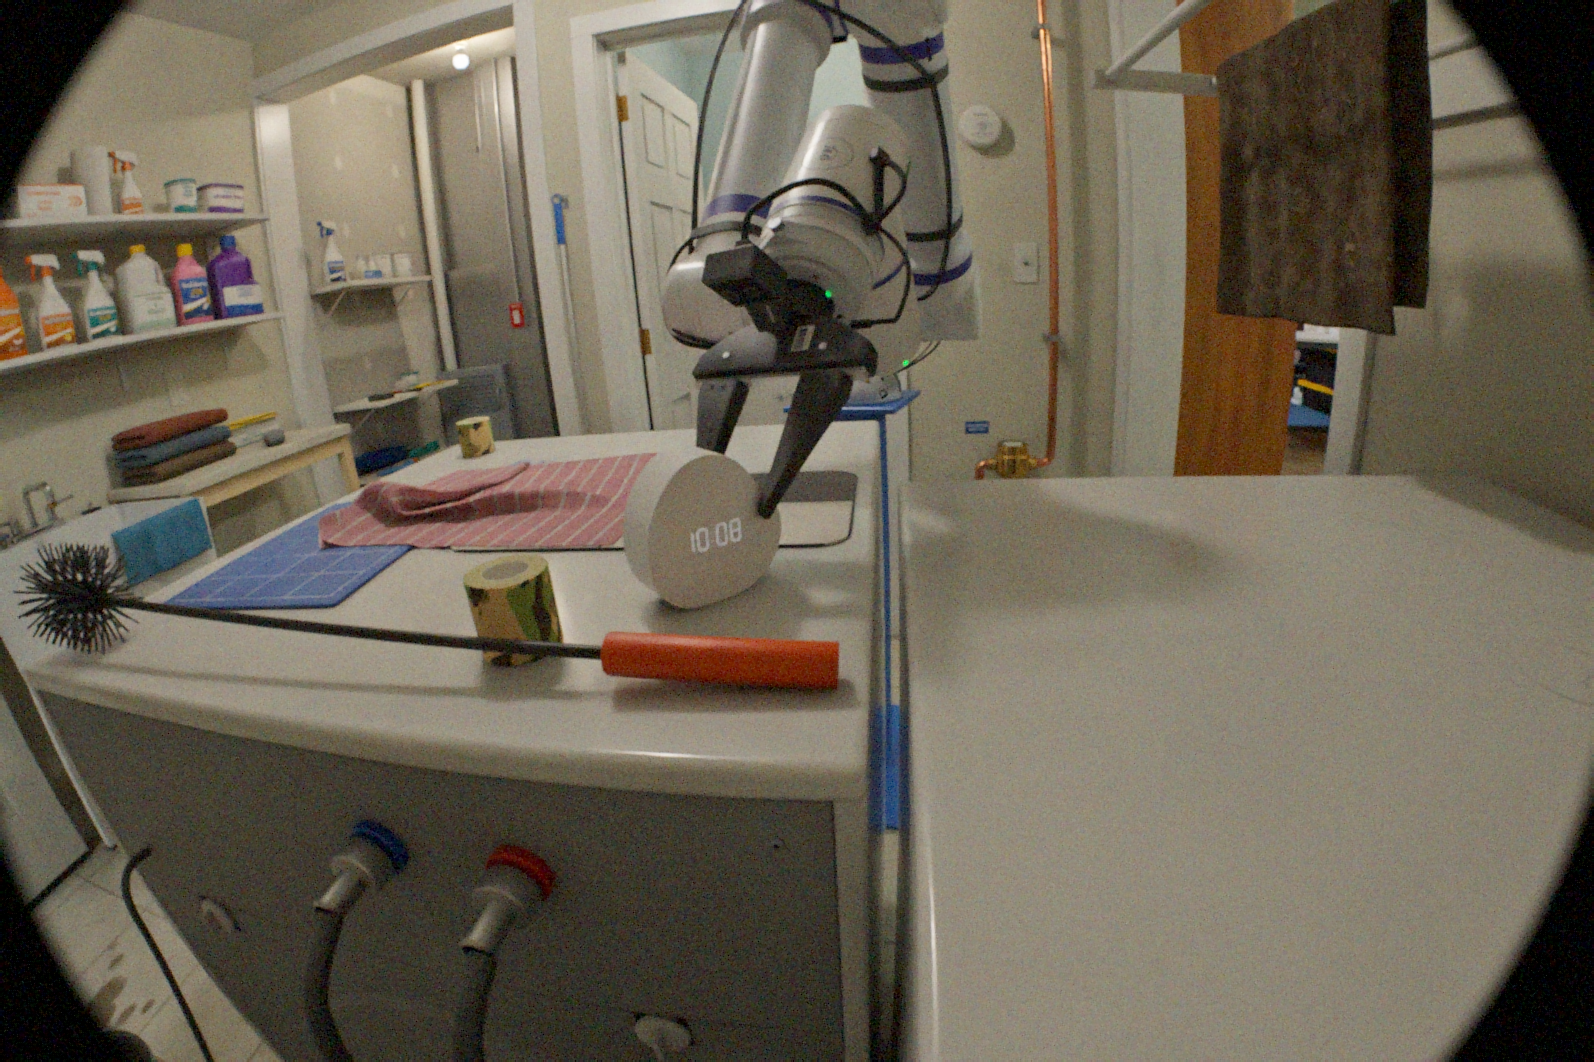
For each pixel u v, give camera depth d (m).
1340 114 0.450
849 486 0.656
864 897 0.310
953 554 0.488
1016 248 1.870
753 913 0.326
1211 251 1.785
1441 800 0.202
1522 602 0.324
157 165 1.591
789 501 0.625
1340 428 0.870
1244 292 0.685
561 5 1.756
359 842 0.334
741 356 0.495
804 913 0.321
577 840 0.323
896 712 1.904
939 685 0.333
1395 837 0.193
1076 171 1.769
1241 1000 0.154
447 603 0.466
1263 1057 0.135
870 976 0.356
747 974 0.347
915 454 2.135
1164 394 1.875
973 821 0.243
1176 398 1.877
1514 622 0.305
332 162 2.407
